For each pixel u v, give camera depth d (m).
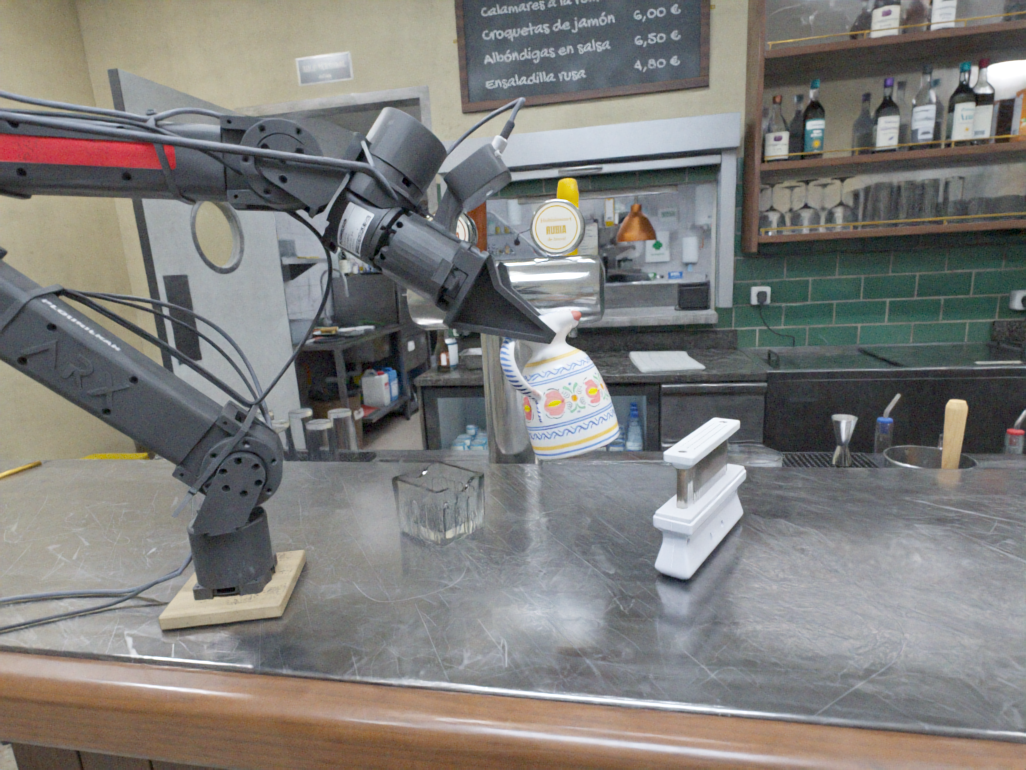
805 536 0.553
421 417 2.313
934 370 1.922
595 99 2.438
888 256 2.368
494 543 0.575
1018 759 0.302
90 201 2.825
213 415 0.458
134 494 0.764
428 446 2.346
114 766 0.835
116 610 0.495
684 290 2.615
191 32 2.690
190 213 2.324
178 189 0.419
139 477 0.829
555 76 2.434
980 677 0.365
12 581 0.554
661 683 0.375
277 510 0.685
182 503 0.447
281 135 0.423
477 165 0.451
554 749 0.333
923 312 2.390
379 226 0.460
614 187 2.502
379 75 2.578
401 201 0.471
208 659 0.424
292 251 4.032
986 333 2.365
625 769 0.325
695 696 0.362
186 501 0.450
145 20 2.717
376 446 4.472
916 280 2.369
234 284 2.581
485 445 2.438
